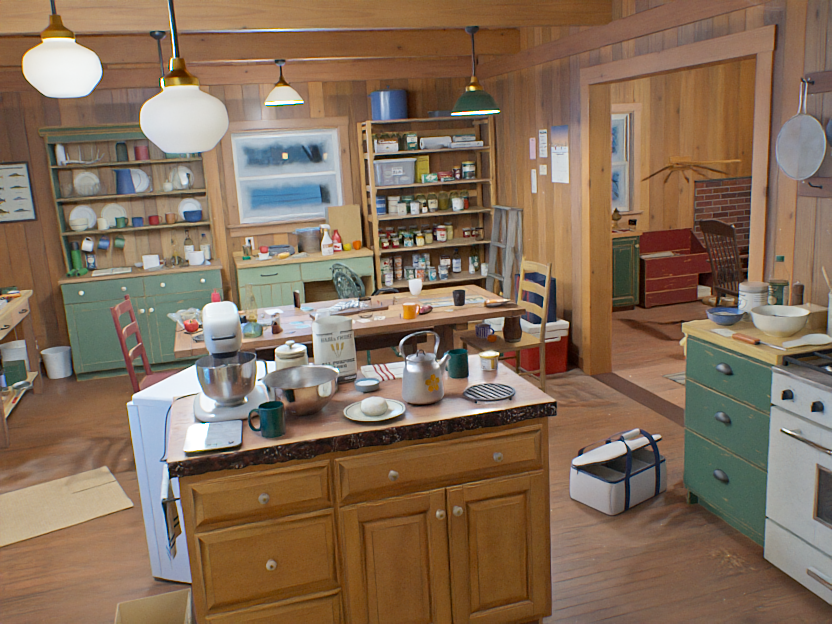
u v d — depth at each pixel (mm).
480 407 2479
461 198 7014
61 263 6512
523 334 5233
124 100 6404
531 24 4752
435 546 2473
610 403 5093
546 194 6110
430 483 2429
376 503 2389
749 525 3183
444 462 2423
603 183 5426
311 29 4426
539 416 2497
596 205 5445
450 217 7426
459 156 7332
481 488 2480
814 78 3351
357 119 6987
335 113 6920
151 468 3131
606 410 4969
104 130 6130
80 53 2668
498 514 2519
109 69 6304
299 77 6745
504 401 2523
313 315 4690
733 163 8221
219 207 6791
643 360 6007
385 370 2921
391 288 5583
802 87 3453
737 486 3229
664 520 3524
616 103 7692
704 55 4041
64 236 6307
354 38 5876
